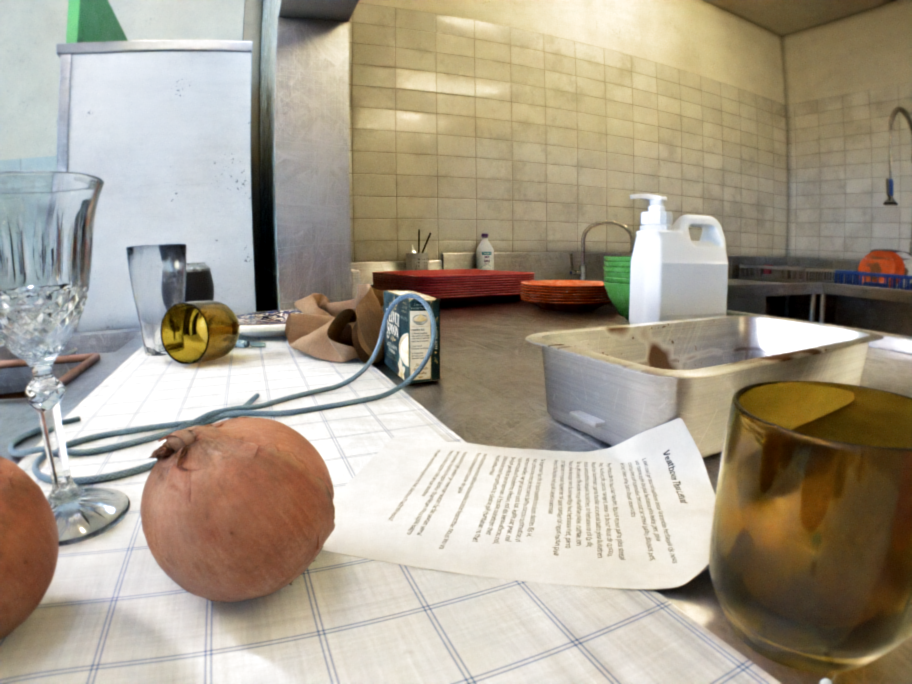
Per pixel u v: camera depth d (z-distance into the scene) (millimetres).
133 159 944
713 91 2963
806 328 474
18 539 133
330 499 187
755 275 3079
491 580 200
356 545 225
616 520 245
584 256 2617
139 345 764
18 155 1621
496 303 1340
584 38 2538
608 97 2648
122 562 198
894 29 2445
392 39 2153
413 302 506
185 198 1000
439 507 262
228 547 153
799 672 134
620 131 2709
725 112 3028
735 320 529
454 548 223
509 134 2449
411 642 164
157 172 968
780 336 502
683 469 290
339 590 192
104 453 320
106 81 892
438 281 1277
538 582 197
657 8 2707
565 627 170
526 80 2442
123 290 975
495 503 266
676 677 140
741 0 2754
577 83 2559
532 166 2524
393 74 2182
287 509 164
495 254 2484
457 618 177
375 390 495
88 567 191
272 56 1107
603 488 281
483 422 402
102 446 321
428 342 518
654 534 230
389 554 218
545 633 167
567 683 143
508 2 2340
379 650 159
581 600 184
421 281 1278
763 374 324
